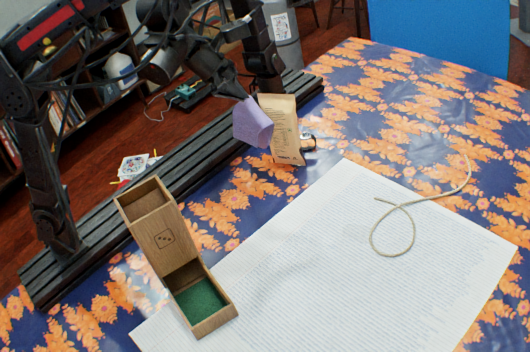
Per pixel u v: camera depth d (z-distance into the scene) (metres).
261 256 0.754
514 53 2.499
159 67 0.662
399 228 0.737
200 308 0.685
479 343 0.534
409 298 0.628
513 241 0.652
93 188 2.225
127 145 2.474
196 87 2.701
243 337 0.637
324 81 1.161
